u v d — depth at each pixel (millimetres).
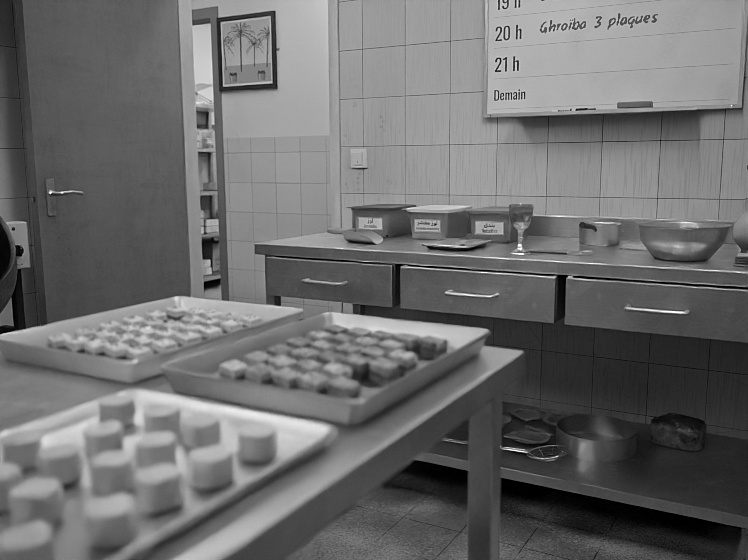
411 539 2312
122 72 3345
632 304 2075
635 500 2199
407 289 2416
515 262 2245
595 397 2895
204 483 666
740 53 2473
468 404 971
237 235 5257
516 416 2833
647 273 2063
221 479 670
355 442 787
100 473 652
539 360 2986
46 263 3040
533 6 2782
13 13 3038
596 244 2549
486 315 2294
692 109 2490
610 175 2750
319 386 900
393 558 2202
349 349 1056
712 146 2571
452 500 2574
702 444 2519
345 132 3274
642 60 2624
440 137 3058
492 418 1133
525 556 2207
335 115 3271
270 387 865
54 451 684
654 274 2054
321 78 4742
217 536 591
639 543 2276
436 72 3027
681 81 2572
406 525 2401
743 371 2623
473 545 1179
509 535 2331
